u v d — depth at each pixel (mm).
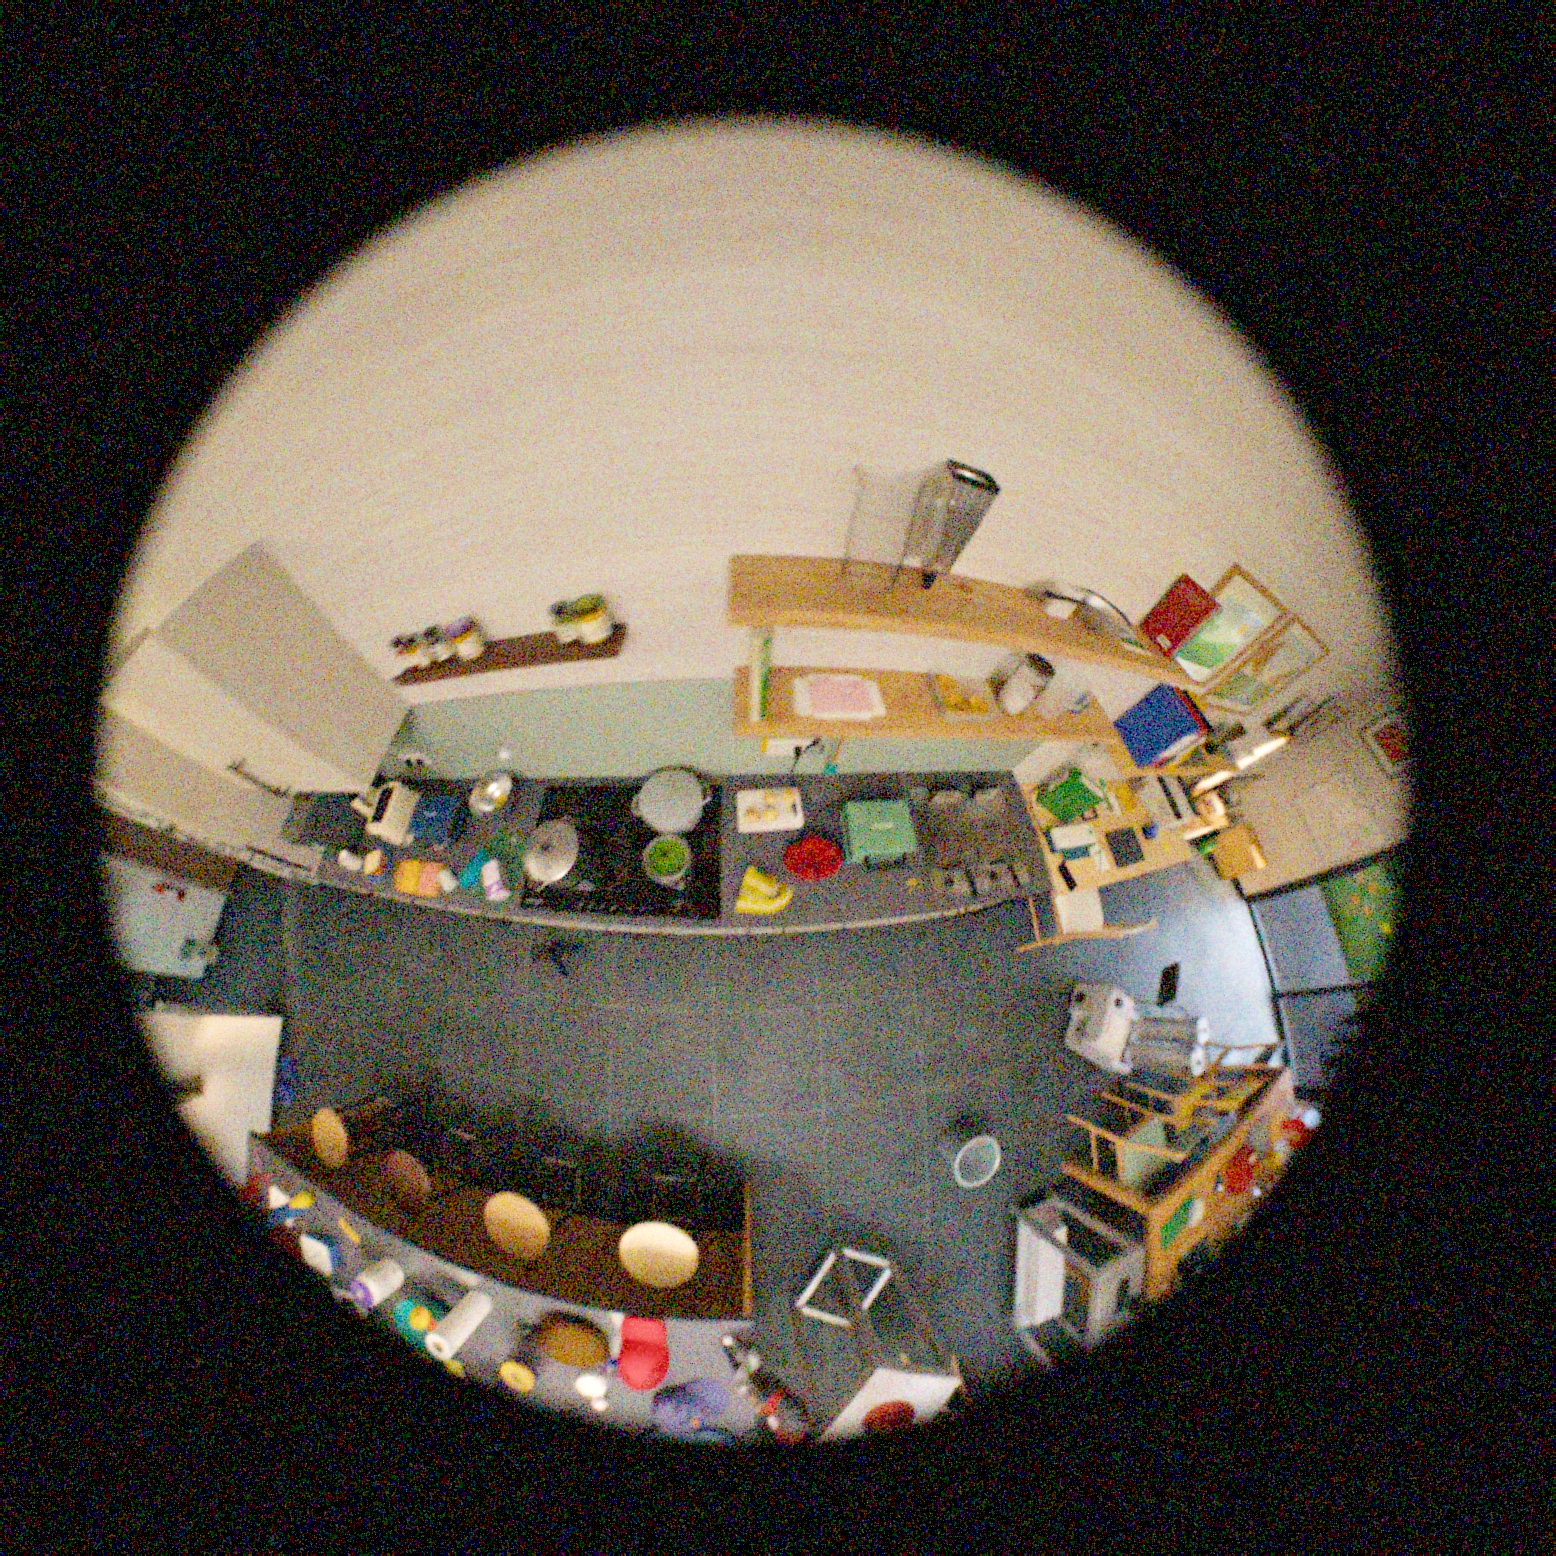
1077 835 1364
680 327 266
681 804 1188
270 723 413
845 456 444
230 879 1521
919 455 427
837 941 1884
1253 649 598
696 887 1164
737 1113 1383
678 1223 926
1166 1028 1019
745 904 1138
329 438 229
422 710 917
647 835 1255
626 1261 600
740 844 1252
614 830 1261
